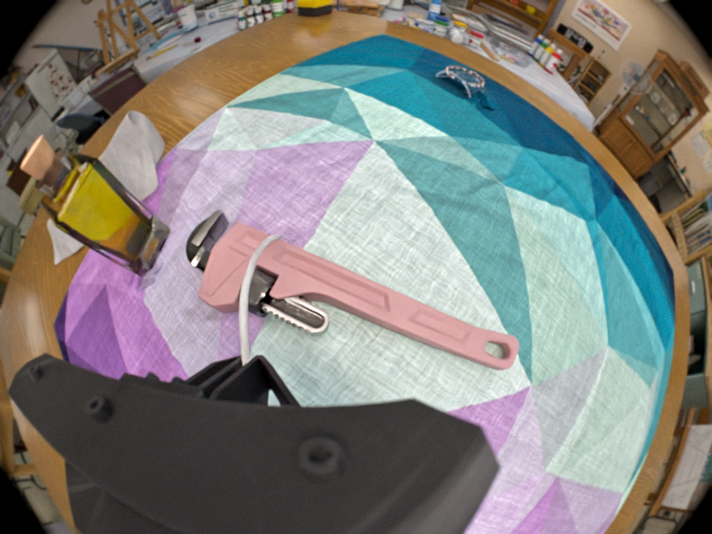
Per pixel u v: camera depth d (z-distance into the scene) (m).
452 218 0.207
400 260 0.192
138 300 0.164
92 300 0.157
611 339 0.182
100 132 0.248
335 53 0.304
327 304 0.179
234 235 0.168
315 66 0.284
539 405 0.160
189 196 0.201
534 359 0.173
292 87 0.261
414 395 0.162
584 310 0.191
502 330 0.180
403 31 0.376
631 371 0.169
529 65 0.697
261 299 0.148
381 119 0.244
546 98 0.339
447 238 0.201
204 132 0.230
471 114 0.266
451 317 0.165
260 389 0.086
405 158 0.226
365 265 0.189
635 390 0.160
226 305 0.149
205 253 0.165
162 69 0.603
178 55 0.581
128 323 0.157
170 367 0.152
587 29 0.943
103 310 0.156
